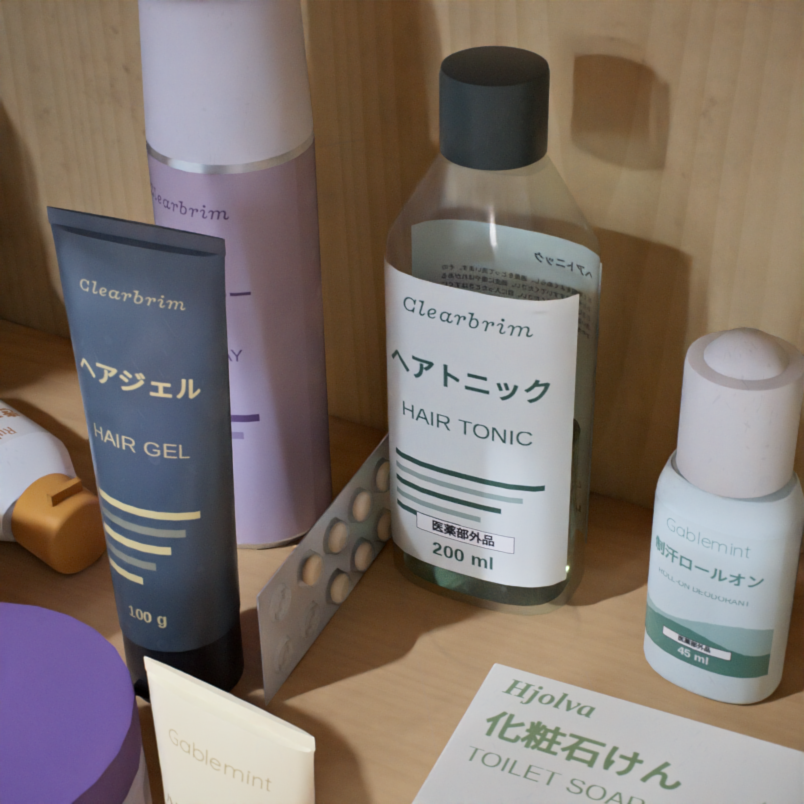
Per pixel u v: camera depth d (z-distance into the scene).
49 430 0.606
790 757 0.415
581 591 0.524
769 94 0.468
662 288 0.517
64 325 0.661
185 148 0.468
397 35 0.518
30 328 0.669
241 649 0.490
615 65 0.487
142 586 0.459
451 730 0.473
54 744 0.390
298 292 0.500
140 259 0.415
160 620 0.463
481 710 0.431
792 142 0.472
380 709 0.481
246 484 0.528
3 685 0.407
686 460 0.445
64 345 0.657
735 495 0.440
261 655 0.472
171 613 0.461
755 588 0.454
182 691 0.322
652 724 0.426
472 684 0.489
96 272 0.421
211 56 0.452
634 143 0.496
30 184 0.631
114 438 0.441
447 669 0.495
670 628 0.476
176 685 0.323
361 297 0.578
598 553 0.540
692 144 0.487
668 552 0.464
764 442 0.431
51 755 0.387
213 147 0.465
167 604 0.460
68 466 0.550
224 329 0.420
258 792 0.317
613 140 0.499
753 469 0.435
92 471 0.584
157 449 0.436
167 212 0.485
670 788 0.407
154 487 0.442
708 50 0.470
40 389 0.630
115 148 0.600
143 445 0.437
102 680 0.408
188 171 0.471
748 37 0.463
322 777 0.459
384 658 0.499
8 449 0.544
